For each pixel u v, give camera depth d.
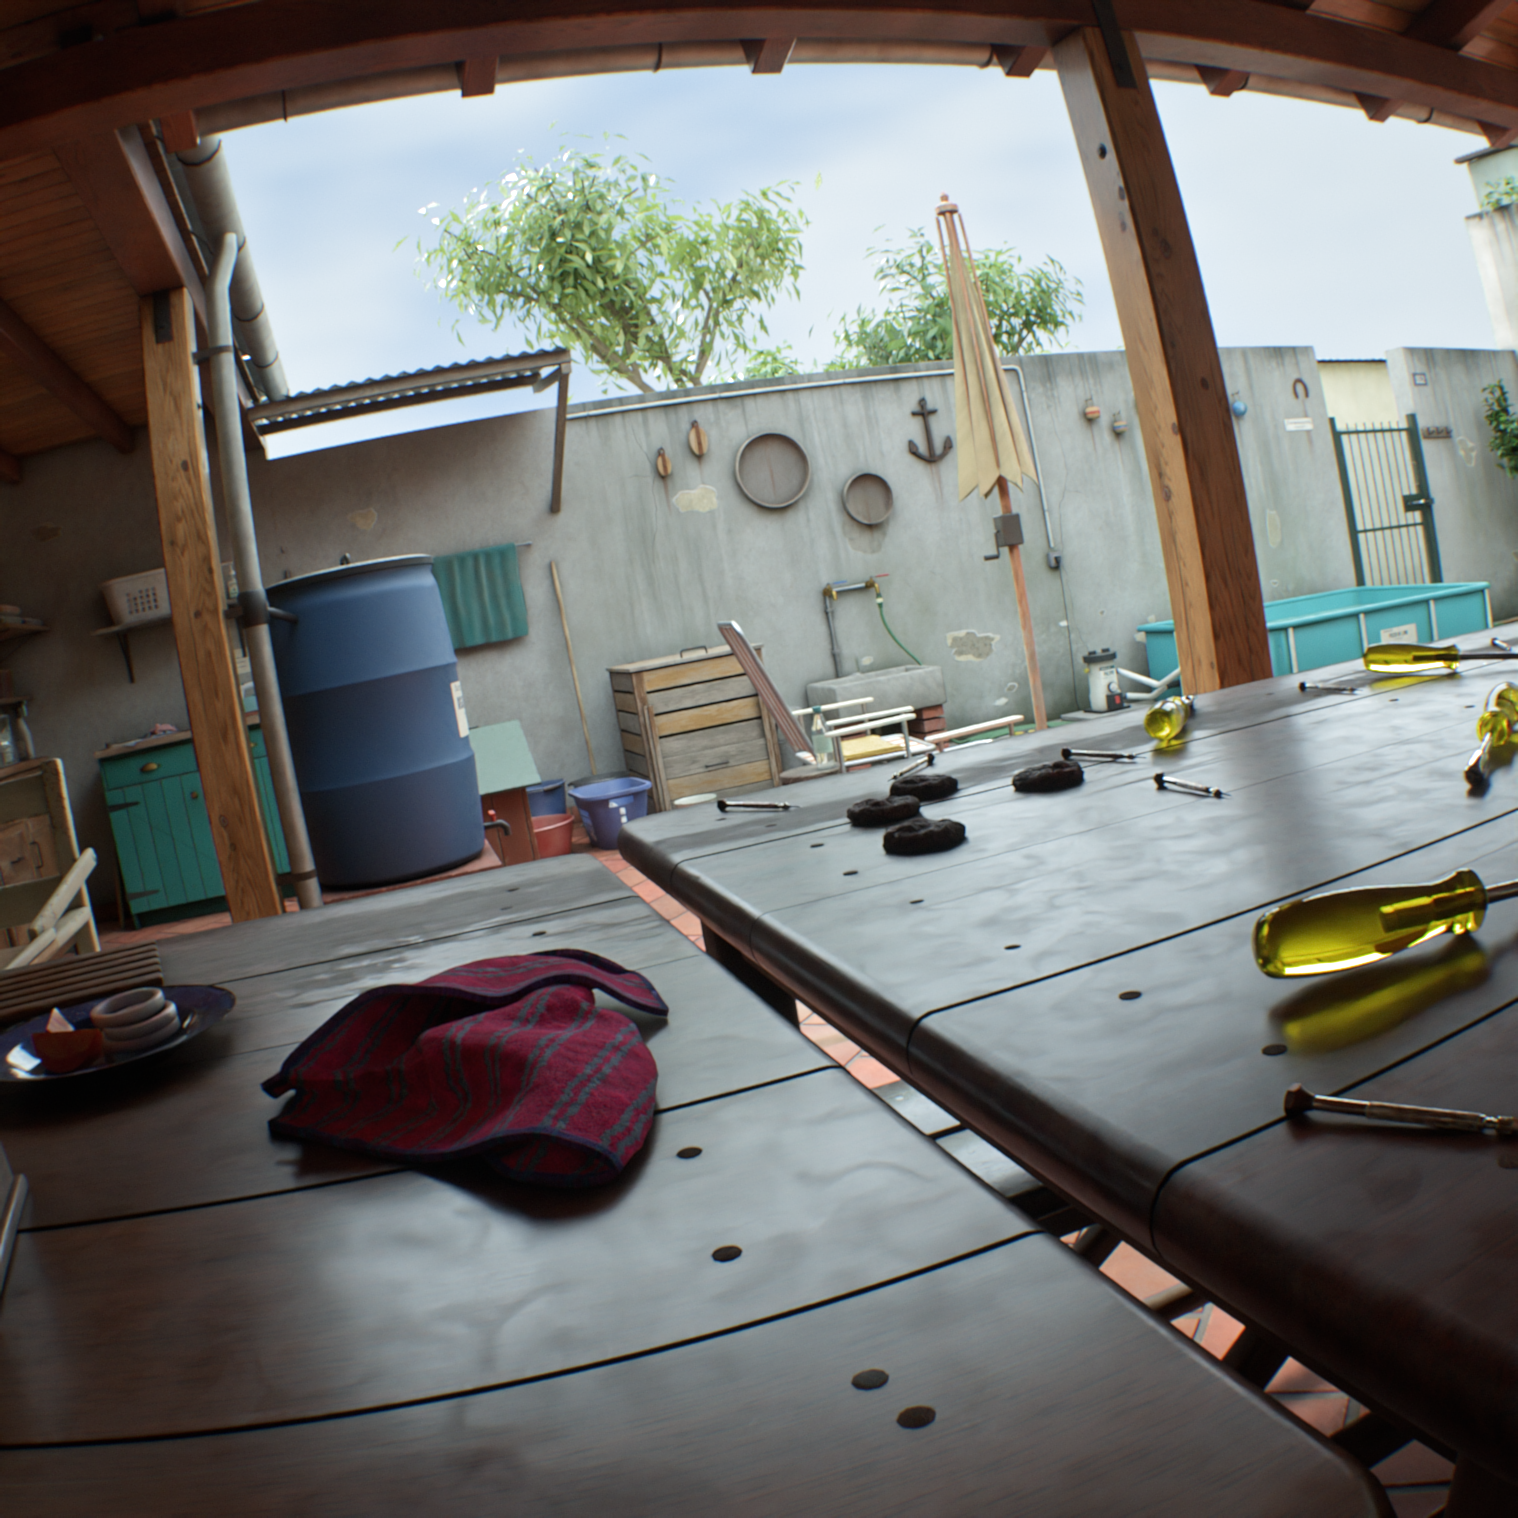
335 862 3.609
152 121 2.518
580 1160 0.487
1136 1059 0.469
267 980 0.888
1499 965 0.461
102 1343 0.365
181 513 3.205
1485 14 2.494
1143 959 0.582
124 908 5.902
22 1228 0.464
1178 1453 0.255
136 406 5.317
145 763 5.453
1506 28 2.753
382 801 3.554
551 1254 0.422
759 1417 0.308
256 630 3.333
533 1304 0.387
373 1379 0.344
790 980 0.732
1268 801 0.844
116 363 4.508
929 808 1.053
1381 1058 0.412
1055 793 1.020
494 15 1.971
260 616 3.332
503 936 0.922
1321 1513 0.216
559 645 6.482
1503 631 1.530
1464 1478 0.301
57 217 2.854
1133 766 1.073
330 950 0.957
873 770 1.303
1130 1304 0.329
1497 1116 0.342
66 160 2.062
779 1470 0.282
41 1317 0.382
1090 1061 0.477
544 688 6.475
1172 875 0.712
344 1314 0.388
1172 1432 0.264
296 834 3.404
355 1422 0.319
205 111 2.268
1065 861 0.794
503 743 4.564
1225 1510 0.228
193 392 3.188
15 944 3.537
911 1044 0.563
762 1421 0.305
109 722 5.827
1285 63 2.533
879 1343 0.336
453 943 0.923
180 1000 0.793
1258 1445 0.248
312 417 5.972
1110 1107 0.432
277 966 0.927
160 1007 0.748
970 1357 0.319
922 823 0.924
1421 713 1.059
